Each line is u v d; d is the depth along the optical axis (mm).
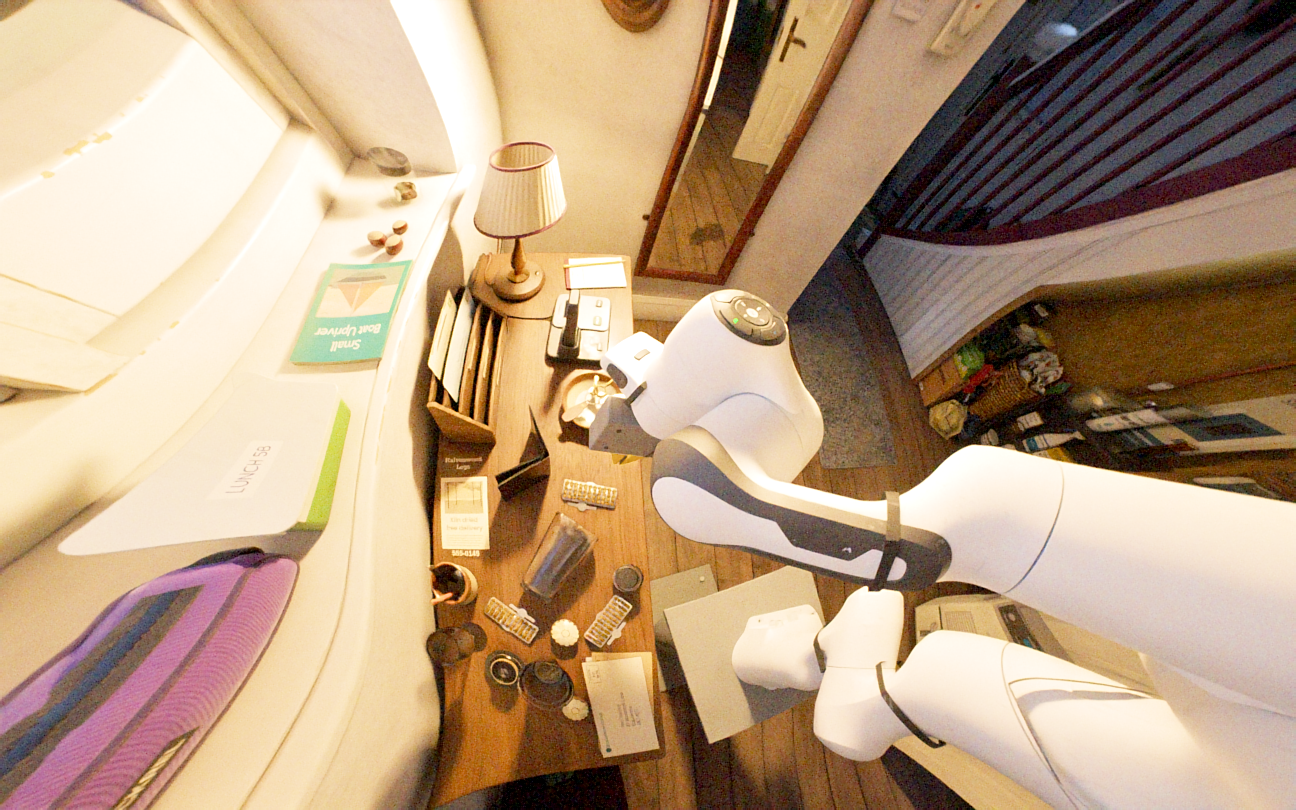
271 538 343
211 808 286
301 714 304
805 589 834
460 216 729
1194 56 1296
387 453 507
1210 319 1664
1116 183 1896
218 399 384
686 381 370
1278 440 1501
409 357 589
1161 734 246
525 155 636
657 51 778
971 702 295
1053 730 265
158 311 370
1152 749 245
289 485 315
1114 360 1800
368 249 513
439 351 625
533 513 746
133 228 374
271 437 328
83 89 392
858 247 2758
